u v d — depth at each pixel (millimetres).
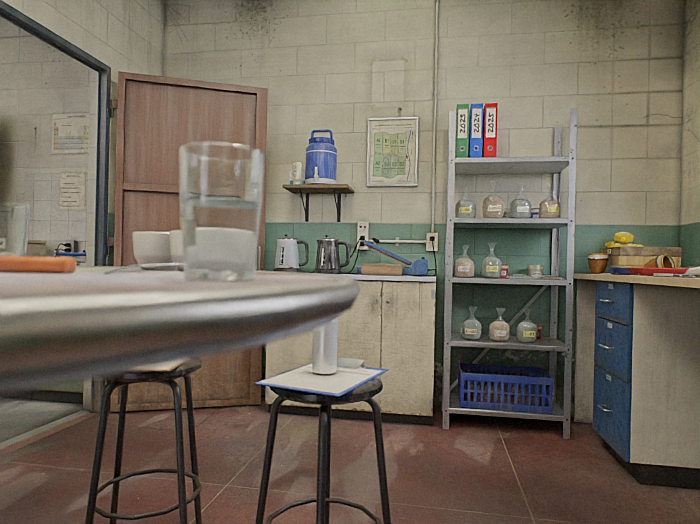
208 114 3053
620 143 2951
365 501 1888
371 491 1974
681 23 2895
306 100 3295
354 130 3237
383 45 3205
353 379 1242
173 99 2999
